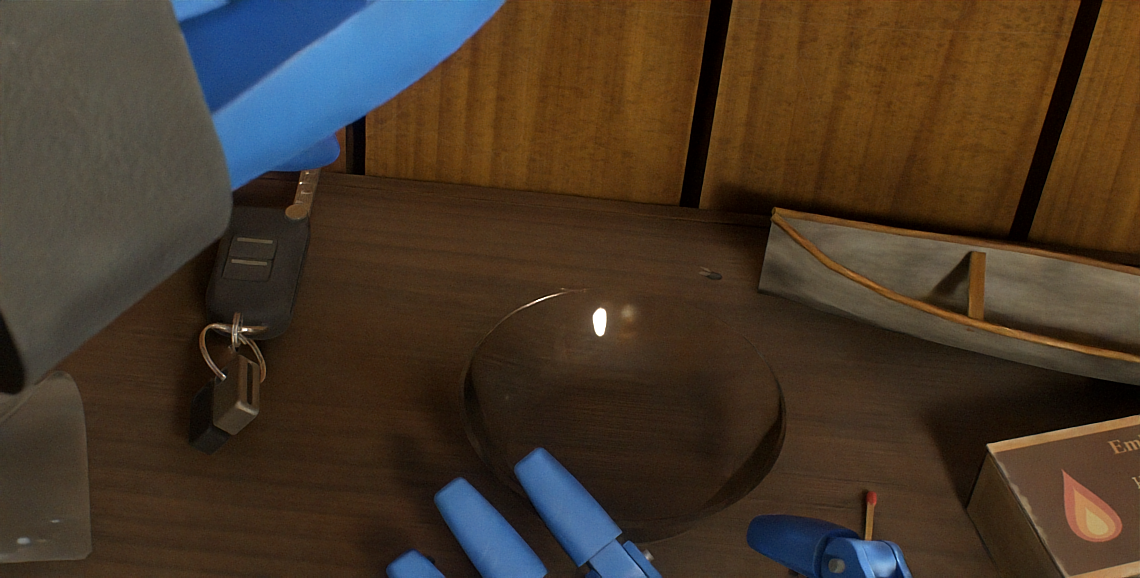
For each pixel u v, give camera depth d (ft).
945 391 2.154
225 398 1.928
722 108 2.267
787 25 2.177
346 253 2.248
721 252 2.308
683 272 2.273
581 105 2.274
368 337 2.142
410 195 2.341
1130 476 1.921
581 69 2.237
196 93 0.357
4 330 0.352
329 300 2.183
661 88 2.249
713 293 2.249
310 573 1.876
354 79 0.399
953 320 2.119
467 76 2.254
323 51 0.386
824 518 1.991
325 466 1.987
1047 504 1.882
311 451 2.002
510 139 2.318
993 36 2.169
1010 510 1.905
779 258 2.197
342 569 1.884
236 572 1.869
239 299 2.087
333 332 2.143
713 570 1.924
